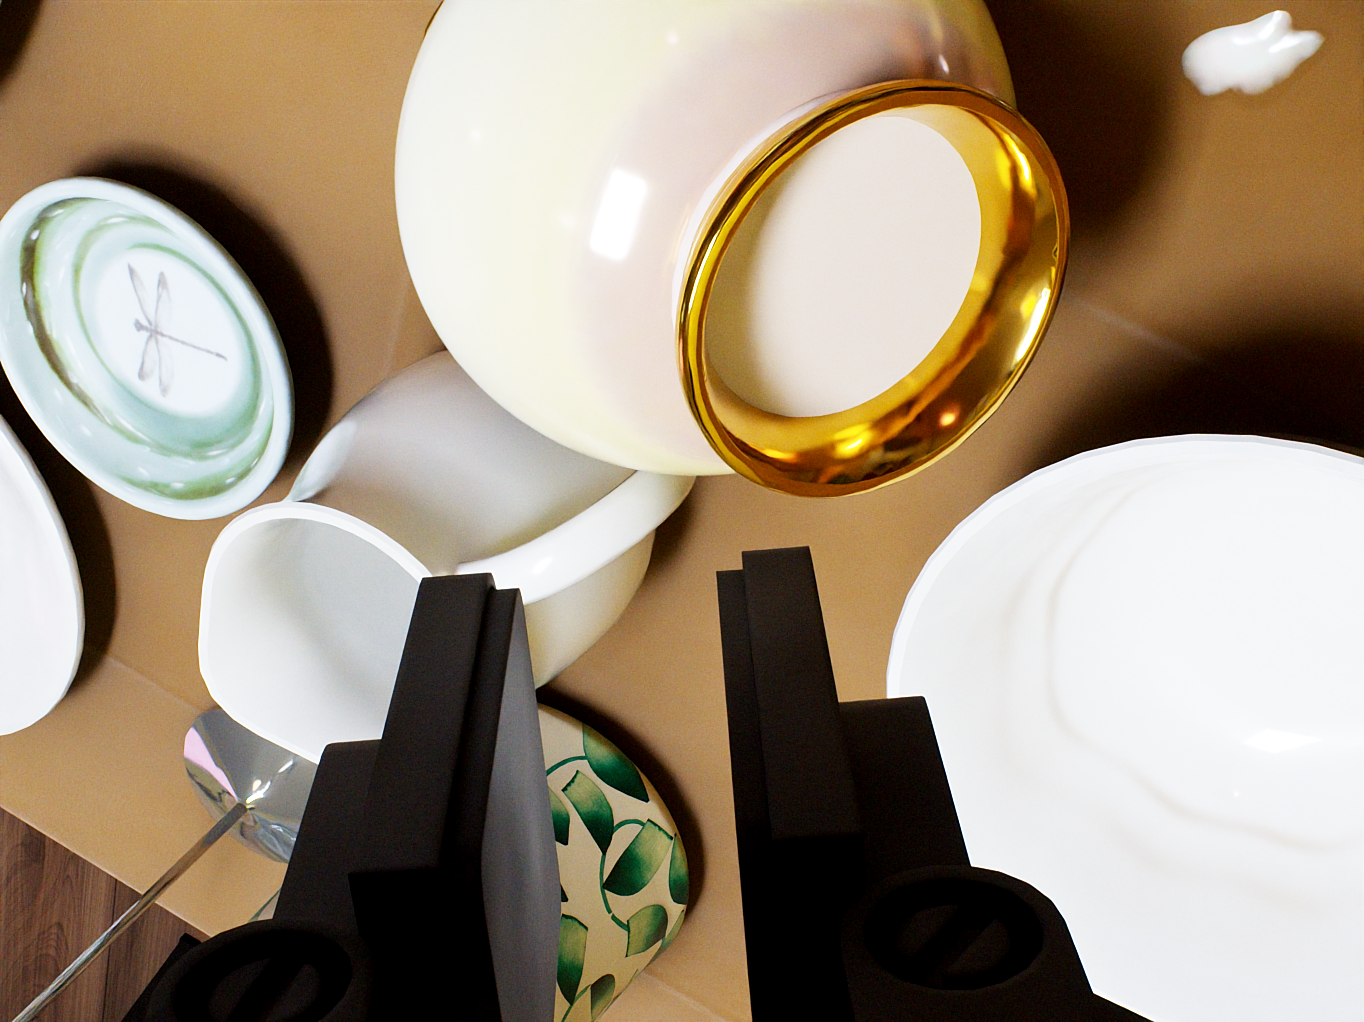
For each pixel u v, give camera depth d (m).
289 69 0.439
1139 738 0.404
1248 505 0.376
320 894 0.114
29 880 2.081
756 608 0.127
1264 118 0.347
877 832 0.115
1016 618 0.383
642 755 0.498
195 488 0.497
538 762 0.140
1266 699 0.397
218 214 0.471
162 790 0.600
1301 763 0.397
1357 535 0.370
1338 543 0.372
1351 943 0.374
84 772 0.614
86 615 0.573
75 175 0.485
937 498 0.419
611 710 0.495
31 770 0.626
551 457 0.400
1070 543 0.378
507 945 0.114
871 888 0.101
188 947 1.983
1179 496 0.377
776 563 0.133
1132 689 0.404
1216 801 0.401
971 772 0.384
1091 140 0.364
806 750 0.110
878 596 0.439
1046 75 0.361
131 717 0.588
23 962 2.173
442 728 0.116
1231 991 0.378
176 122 0.462
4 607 0.571
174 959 1.967
